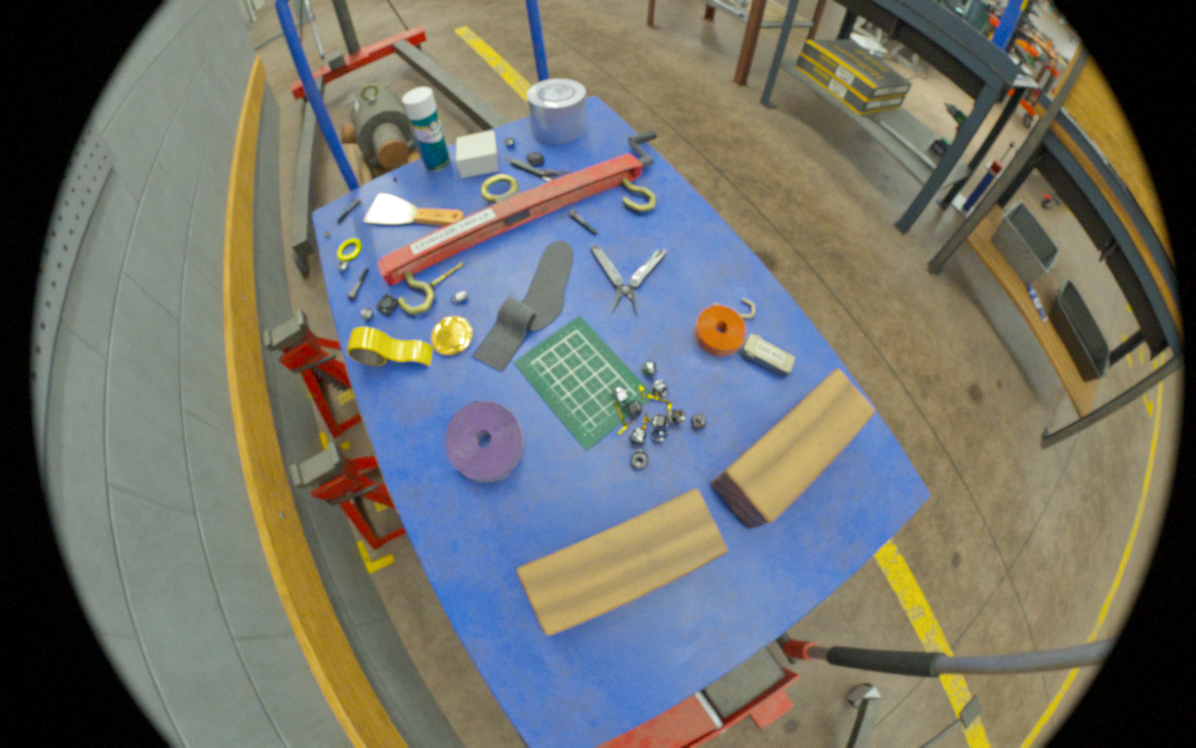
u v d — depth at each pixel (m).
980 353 1.335
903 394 1.257
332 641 0.630
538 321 0.720
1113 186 0.564
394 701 0.714
